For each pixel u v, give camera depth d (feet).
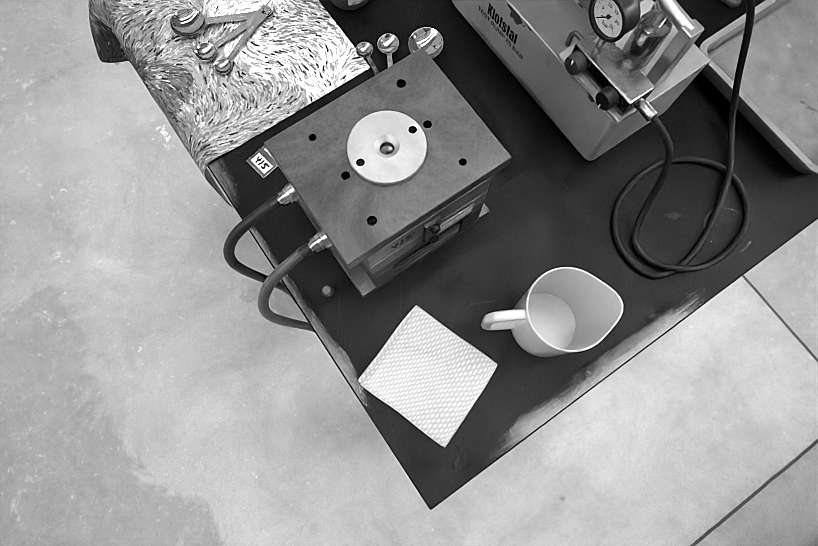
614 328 2.544
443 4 3.019
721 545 4.922
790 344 5.389
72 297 5.551
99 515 5.014
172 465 5.124
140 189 5.857
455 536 4.952
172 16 2.935
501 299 2.583
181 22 2.966
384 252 2.095
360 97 2.113
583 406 5.245
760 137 2.797
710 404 5.243
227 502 5.037
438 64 2.920
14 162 5.948
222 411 5.250
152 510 5.022
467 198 2.161
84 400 5.283
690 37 2.063
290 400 5.273
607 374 2.486
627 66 2.289
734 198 2.711
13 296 5.557
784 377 5.306
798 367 5.331
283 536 4.960
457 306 2.575
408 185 2.016
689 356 5.364
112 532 4.976
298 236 2.670
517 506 5.015
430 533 4.960
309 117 2.092
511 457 5.127
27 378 5.341
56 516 5.013
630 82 2.269
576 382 2.481
